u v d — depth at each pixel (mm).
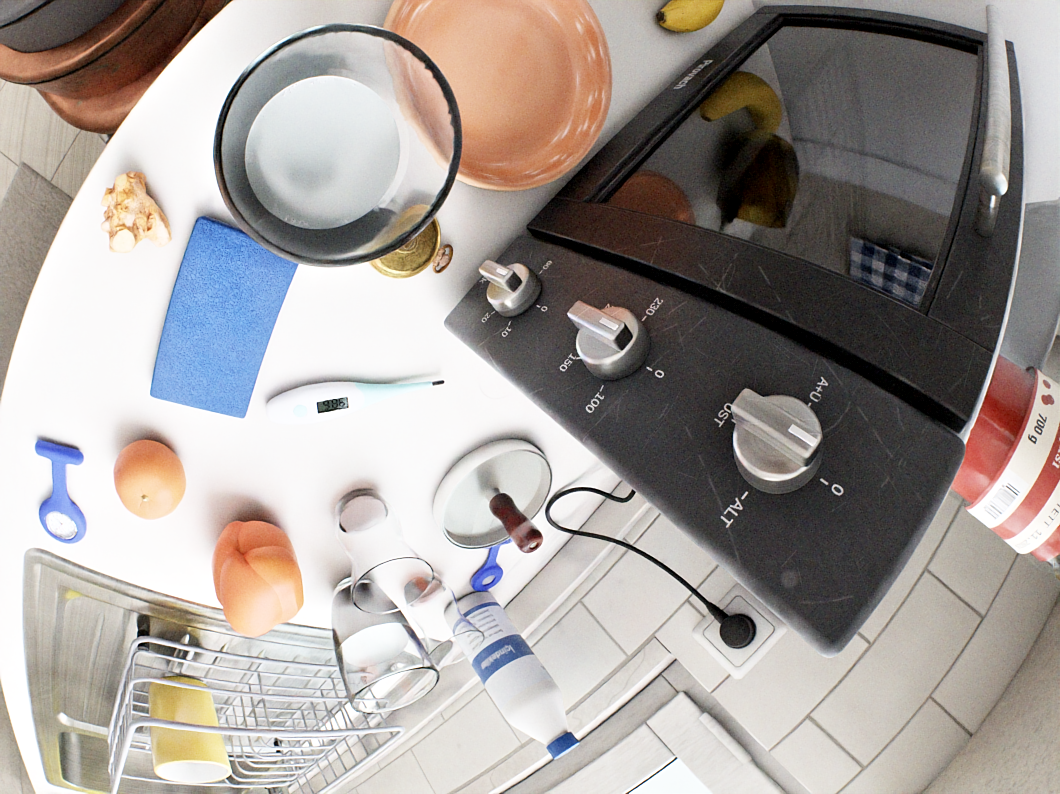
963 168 100
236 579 221
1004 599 208
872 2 165
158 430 207
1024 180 81
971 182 94
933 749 186
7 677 151
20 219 440
